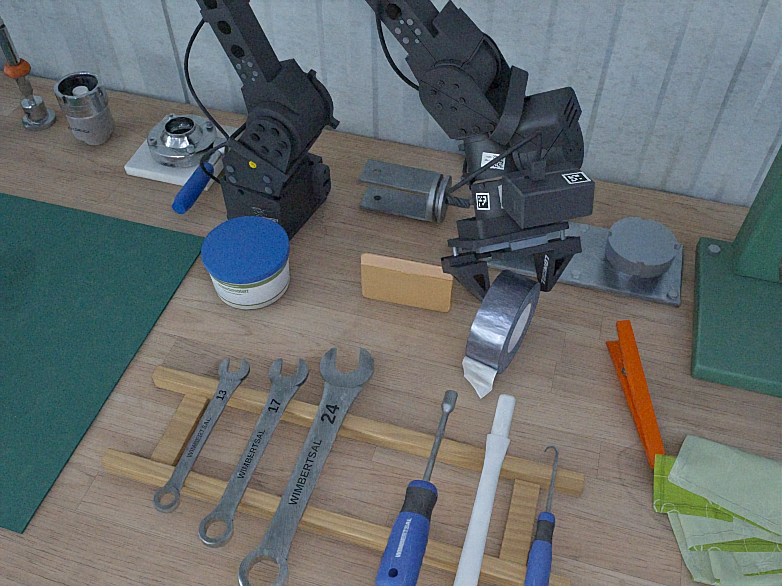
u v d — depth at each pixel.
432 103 0.688
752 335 0.789
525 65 0.906
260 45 0.763
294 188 0.876
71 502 0.688
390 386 0.772
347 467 0.712
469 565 0.619
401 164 1.006
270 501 0.668
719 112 0.879
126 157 1.015
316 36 0.960
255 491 0.674
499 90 0.714
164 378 0.755
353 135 1.047
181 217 0.938
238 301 0.825
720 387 0.772
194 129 0.980
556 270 0.758
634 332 0.819
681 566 0.650
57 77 1.150
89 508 0.684
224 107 1.096
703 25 0.811
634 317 0.833
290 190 0.871
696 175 0.953
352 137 1.044
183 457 0.692
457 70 0.654
